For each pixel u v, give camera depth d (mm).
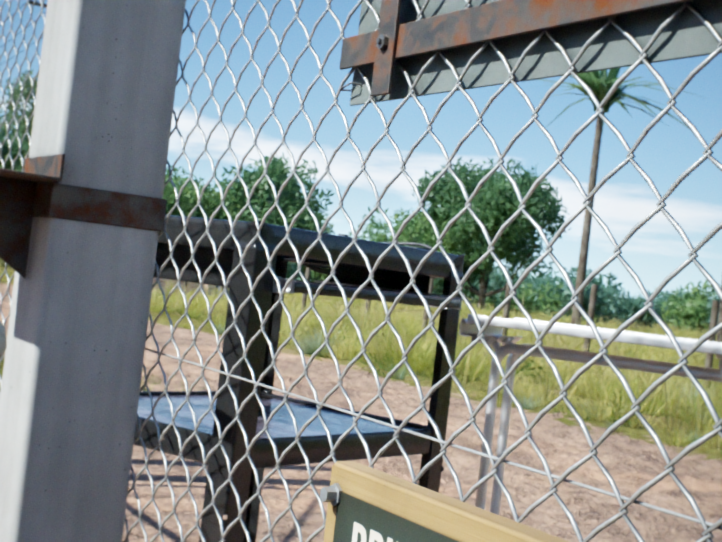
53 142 1496
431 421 981
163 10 1536
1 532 1508
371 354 13543
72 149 1480
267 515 1220
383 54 1084
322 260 2133
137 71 1521
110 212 1507
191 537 4109
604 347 808
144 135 1530
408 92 1079
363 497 430
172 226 2122
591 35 870
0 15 2262
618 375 797
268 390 2832
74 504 1503
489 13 955
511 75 933
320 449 2172
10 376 1551
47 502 1484
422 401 990
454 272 973
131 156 1522
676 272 758
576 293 837
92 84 1490
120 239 1519
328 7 1215
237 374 1986
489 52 977
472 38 971
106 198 1504
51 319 1476
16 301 1566
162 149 1544
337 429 2352
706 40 771
